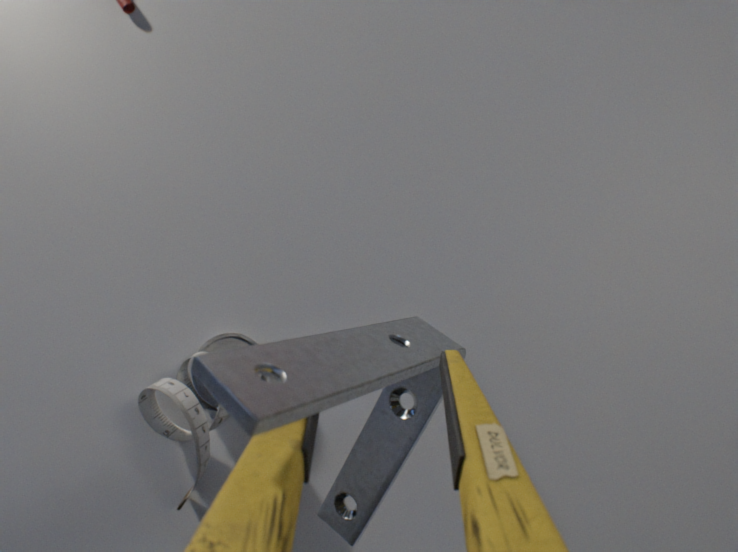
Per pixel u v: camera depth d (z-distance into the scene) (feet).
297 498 0.327
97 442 0.848
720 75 1.225
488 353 0.957
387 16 1.167
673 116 1.165
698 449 0.936
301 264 0.974
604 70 1.183
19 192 0.964
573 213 1.059
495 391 0.937
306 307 0.951
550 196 1.066
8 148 0.989
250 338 0.885
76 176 0.985
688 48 1.240
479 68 1.146
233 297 0.944
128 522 0.815
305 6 1.155
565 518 0.880
